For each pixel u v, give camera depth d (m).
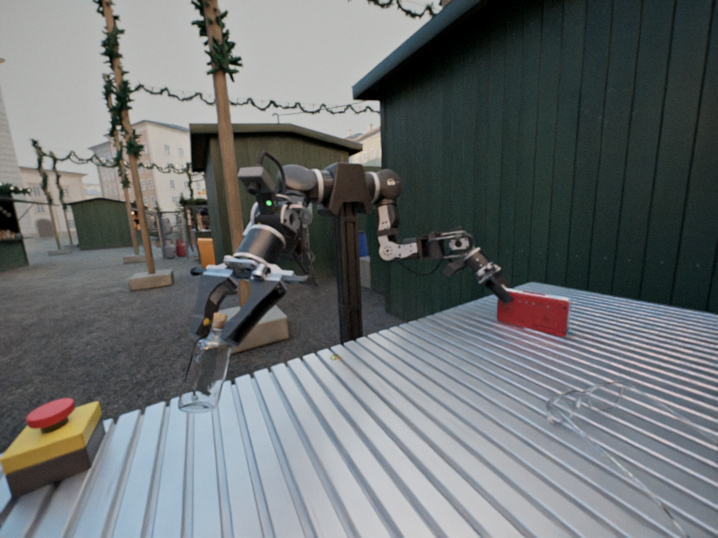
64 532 0.261
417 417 0.389
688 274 1.081
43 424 0.311
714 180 0.998
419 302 2.468
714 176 0.997
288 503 0.279
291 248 0.450
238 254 0.338
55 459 0.310
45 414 0.317
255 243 0.347
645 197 1.158
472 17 1.714
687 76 1.021
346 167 0.758
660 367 0.477
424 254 0.820
